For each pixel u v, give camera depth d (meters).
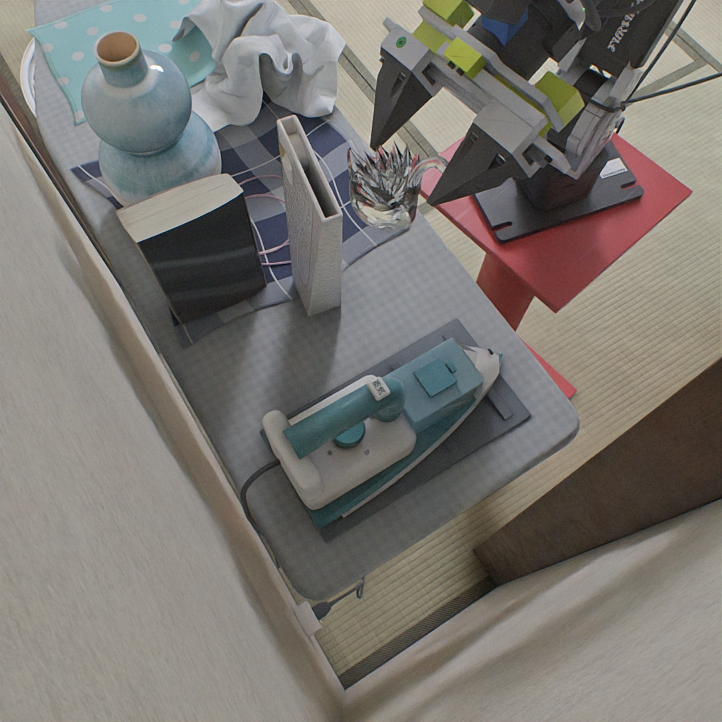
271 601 0.813
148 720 0.184
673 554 0.456
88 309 0.639
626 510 0.721
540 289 0.835
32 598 0.155
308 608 1.132
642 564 0.499
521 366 0.750
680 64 1.982
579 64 0.733
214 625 0.359
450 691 0.501
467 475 0.703
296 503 0.693
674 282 1.701
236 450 0.715
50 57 0.929
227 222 0.647
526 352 0.757
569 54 0.709
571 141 0.735
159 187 0.739
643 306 1.675
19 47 2.022
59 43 0.940
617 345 1.635
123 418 0.460
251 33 0.852
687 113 1.911
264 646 0.512
